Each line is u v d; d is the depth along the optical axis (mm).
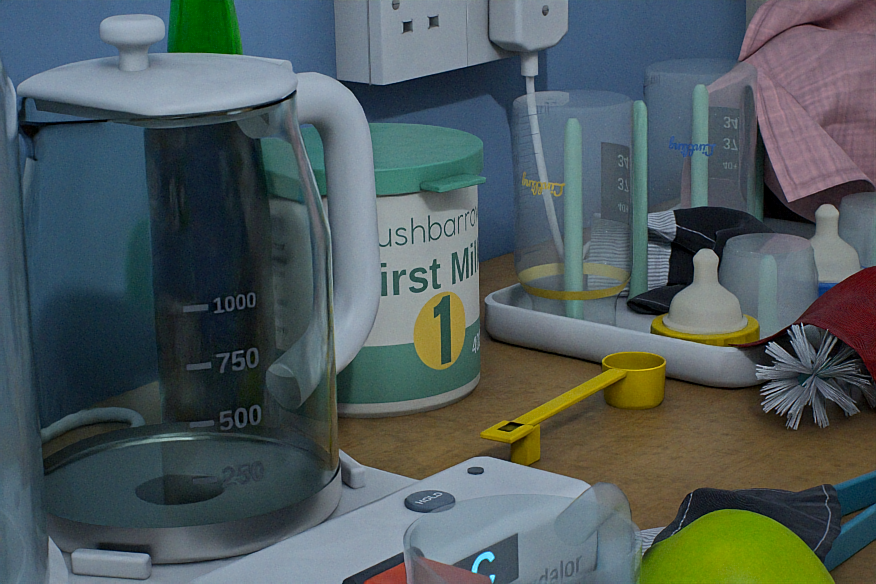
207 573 751
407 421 1027
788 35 1329
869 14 1361
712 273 1086
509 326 1136
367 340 1020
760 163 1268
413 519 794
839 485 892
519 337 1133
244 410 794
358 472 876
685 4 1457
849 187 1256
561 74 1361
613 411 1034
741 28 1515
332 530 785
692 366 1066
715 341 1073
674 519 836
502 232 1338
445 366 1039
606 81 1399
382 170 997
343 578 742
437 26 1207
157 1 1089
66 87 798
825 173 1224
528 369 1102
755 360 1057
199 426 789
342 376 1026
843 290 1043
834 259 1168
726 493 838
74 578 794
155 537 798
